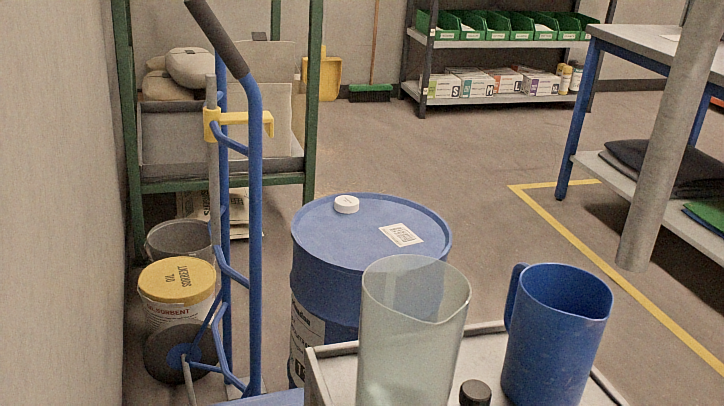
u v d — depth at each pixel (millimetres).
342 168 3389
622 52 2711
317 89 2335
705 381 2093
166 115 2910
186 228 2338
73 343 924
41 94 810
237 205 2648
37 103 777
